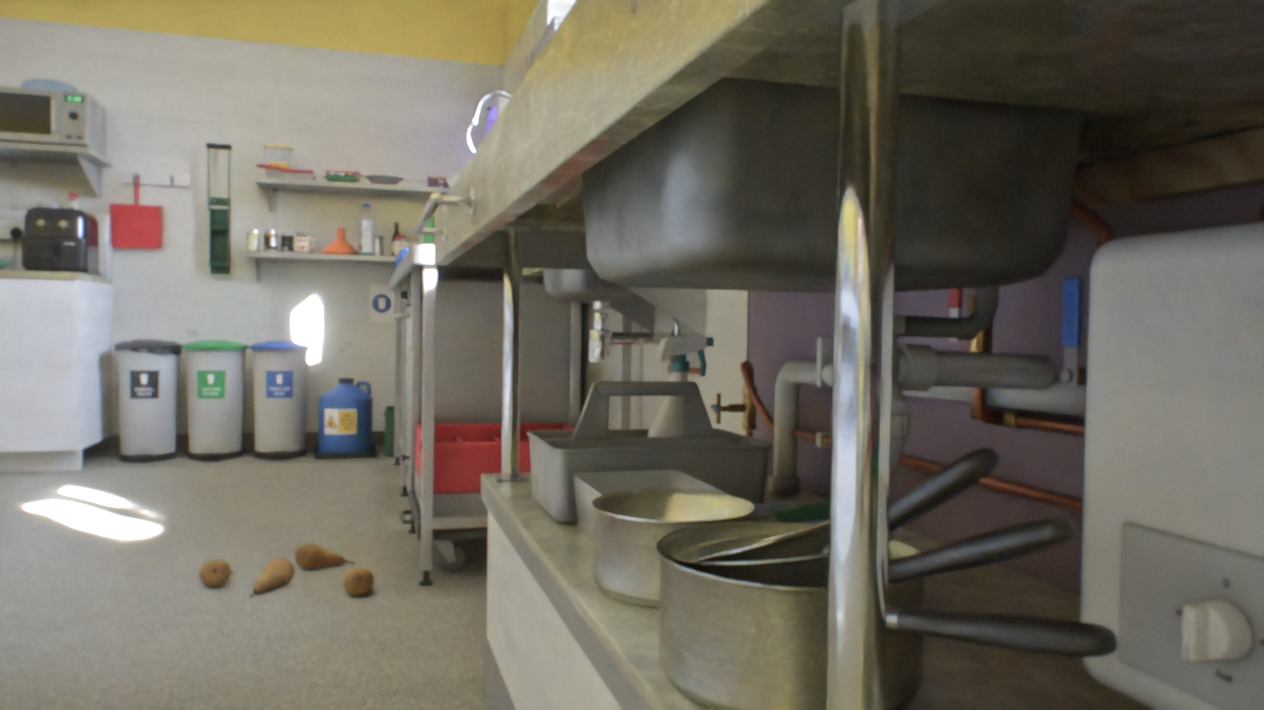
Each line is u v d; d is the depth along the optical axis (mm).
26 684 1751
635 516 1084
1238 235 545
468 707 1672
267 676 1804
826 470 1570
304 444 4775
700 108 688
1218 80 645
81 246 4286
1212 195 863
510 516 1402
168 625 2096
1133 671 610
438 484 2520
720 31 343
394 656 1921
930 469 1208
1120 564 621
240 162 4860
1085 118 884
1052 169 766
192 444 4578
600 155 586
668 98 437
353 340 5041
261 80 4877
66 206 4646
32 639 1994
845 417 495
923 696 720
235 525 3122
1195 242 571
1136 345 610
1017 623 536
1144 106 721
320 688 1749
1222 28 536
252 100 4868
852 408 492
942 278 776
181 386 4813
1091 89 673
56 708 1645
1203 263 562
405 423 3683
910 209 734
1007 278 788
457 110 5159
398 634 2057
